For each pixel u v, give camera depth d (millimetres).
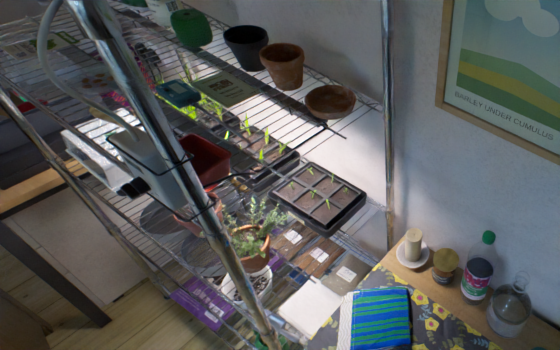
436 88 819
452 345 1015
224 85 894
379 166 1148
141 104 452
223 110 1364
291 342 1693
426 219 1170
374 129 1058
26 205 1264
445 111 871
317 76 1065
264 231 964
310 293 1311
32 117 1239
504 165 864
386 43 790
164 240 1391
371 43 880
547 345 1043
